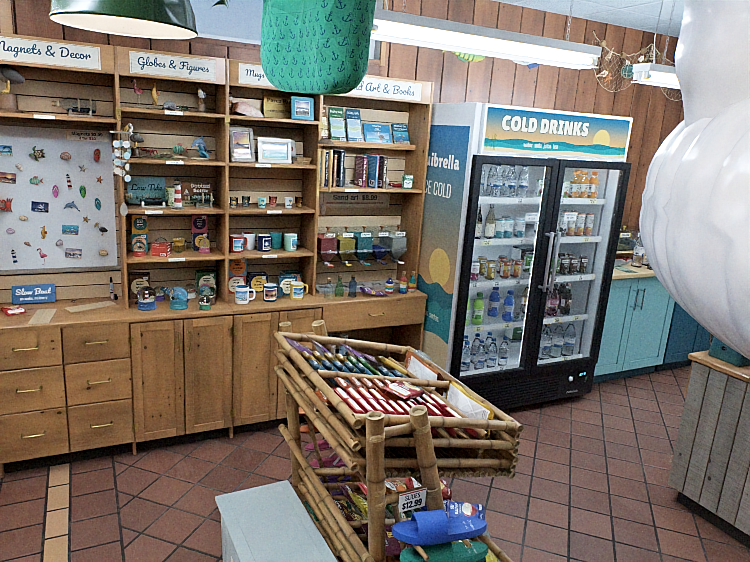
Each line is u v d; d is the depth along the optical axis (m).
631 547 2.728
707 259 0.423
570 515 2.936
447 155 3.534
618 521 2.911
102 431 3.067
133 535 2.588
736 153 0.401
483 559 2.072
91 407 3.011
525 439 3.654
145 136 3.174
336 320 3.527
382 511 1.624
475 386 3.736
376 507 1.612
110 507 2.762
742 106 0.437
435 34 2.340
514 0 3.897
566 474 3.294
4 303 3.073
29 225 3.023
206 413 3.309
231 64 3.037
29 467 3.006
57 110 2.962
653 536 2.816
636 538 2.793
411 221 3.890
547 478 3.242
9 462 2.921
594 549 2.697
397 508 1.650
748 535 2.775
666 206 0.487
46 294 3.121
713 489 2.881
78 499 2.803
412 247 3.897
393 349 2.406
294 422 2.321
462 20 3.858
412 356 2.342
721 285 0.418
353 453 1.733
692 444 2.969
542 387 4.015
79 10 1.255
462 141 3.388
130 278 3.253
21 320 2.845
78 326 2.884
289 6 1.186
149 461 3.150
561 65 2.742
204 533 2.630
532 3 3.948
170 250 3.219
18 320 2.842
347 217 3.835
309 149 3.486
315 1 1.114
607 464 3.430
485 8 3.912
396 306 3.696
